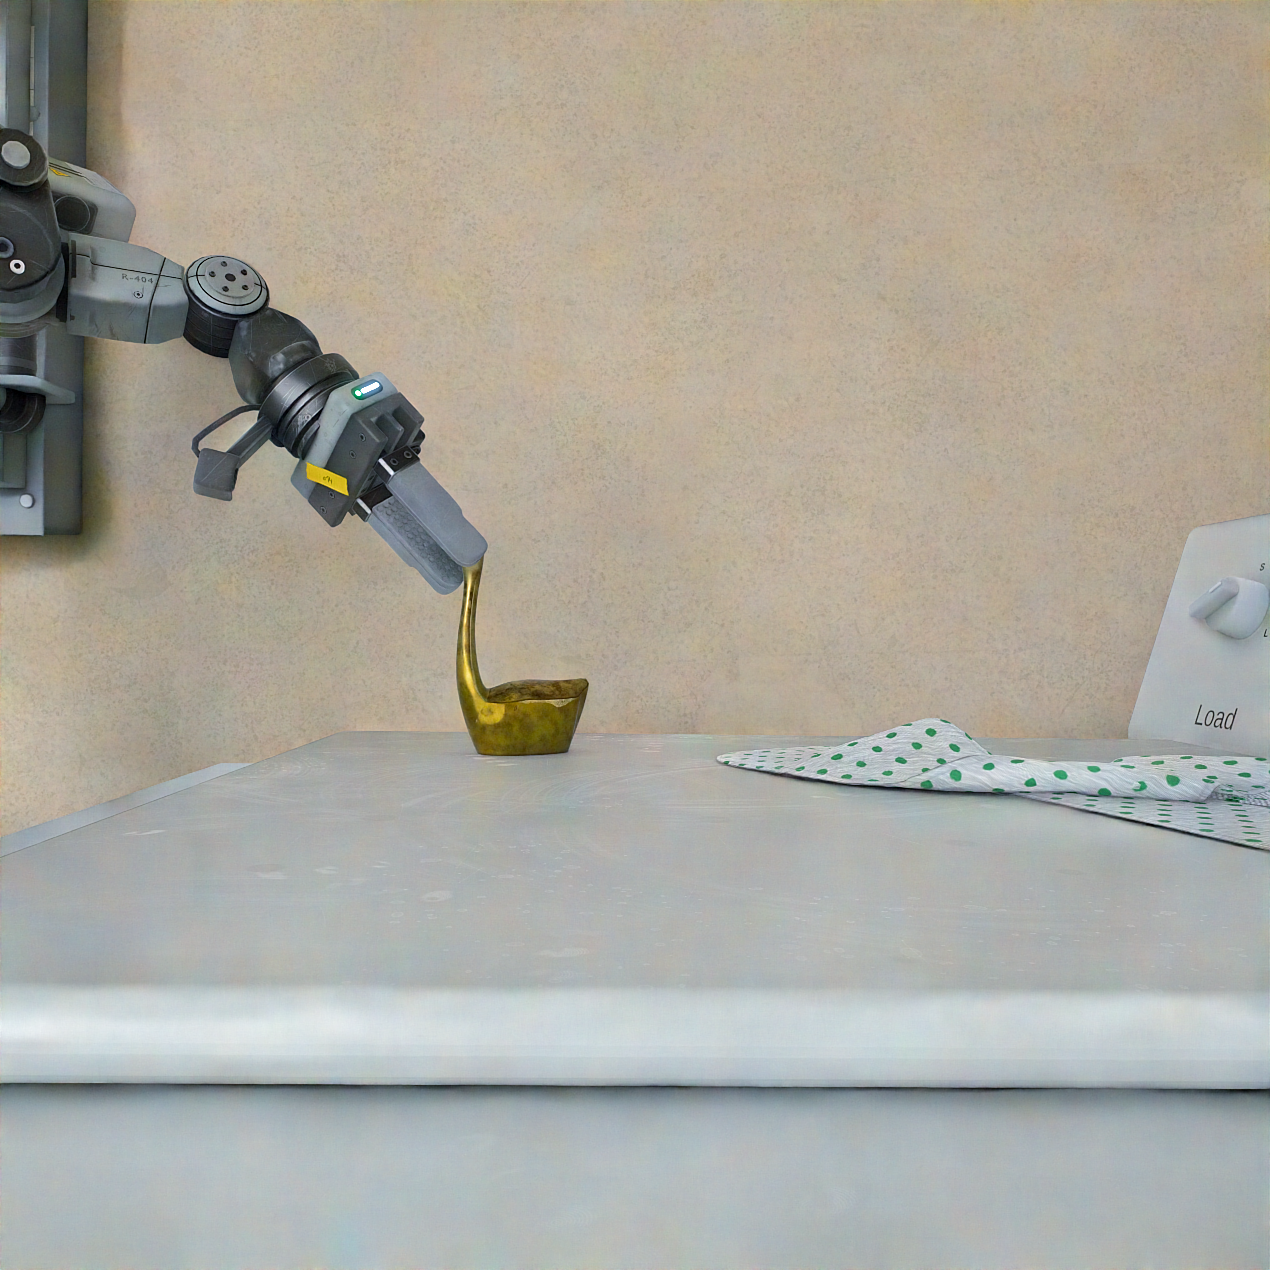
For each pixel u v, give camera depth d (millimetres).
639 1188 164
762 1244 149
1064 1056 191
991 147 950
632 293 945
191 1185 163
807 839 342
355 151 940
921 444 949
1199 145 953
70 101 904
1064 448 951
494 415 943
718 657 946
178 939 224
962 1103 195
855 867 301
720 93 946
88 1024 189
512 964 210
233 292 540
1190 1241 152
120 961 209
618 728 945
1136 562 953
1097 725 952
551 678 944
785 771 492
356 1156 173
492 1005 192
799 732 948
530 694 561
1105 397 952
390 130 941
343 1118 186
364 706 941
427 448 942
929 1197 163
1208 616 690
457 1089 199
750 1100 196
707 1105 193
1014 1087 195
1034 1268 145
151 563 938
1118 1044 192
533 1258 145
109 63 937
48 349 873
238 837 333
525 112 943
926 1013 193
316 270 940
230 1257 145
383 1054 189
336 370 541
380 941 224
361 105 940
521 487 943
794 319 947
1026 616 951
